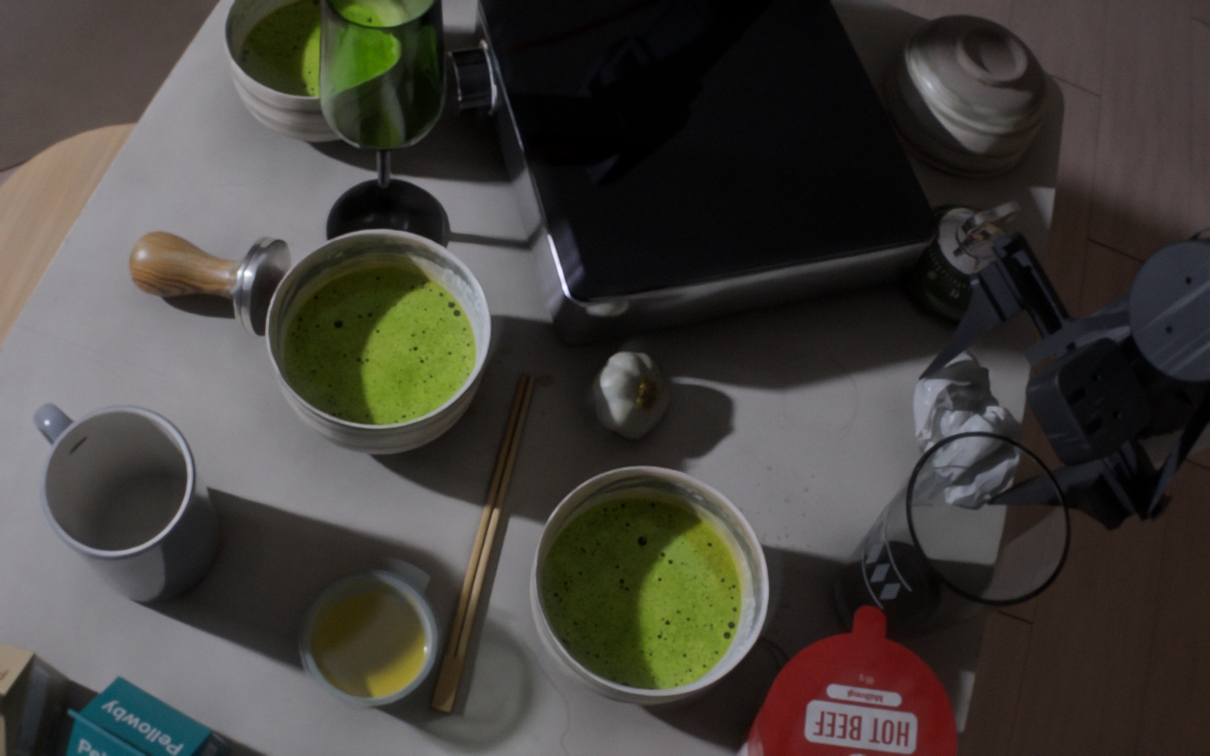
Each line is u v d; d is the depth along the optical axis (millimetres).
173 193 727
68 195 1017
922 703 549
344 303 665
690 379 725
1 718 499
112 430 578
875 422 731
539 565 585
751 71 742
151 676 600
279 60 733
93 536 618
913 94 798
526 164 694
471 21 821
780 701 540
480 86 730
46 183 1019
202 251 677
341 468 667
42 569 614
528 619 647
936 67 786
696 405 718
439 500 668
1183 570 1528
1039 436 1583
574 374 715
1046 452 1574
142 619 612
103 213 714
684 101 723
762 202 699
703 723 636
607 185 687
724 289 691
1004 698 1413
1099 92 1893
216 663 609
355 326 660
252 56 731
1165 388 555
